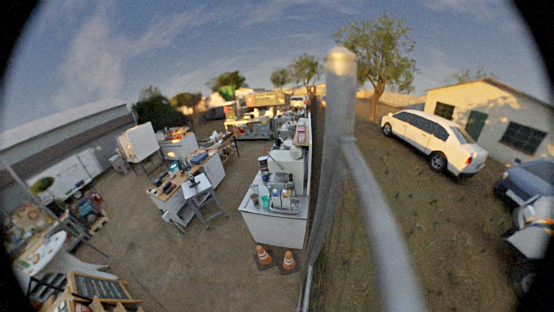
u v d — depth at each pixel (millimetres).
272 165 1173
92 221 1305
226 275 1233
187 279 1098
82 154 2375
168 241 1576
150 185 3023
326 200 423
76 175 2094
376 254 75
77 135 2386
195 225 1938
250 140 5189
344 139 247
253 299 976
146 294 746
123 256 1088
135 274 921
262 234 1398
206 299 915
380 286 53
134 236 1498
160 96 8078
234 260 1434
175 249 1472
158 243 1501
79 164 2248
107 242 1184
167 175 2043
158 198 1509
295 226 1157
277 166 1167
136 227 1689
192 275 1163
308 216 2019
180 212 2083
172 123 7590
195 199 2153
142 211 2100
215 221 2038
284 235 1300
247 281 1178
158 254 1326
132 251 1227
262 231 1353
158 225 1836
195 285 1048
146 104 7512
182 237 1684
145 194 2649
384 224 88
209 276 1192
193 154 2677
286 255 1124
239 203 2408
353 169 179
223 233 1829
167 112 9657
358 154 199
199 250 1525
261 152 4182
